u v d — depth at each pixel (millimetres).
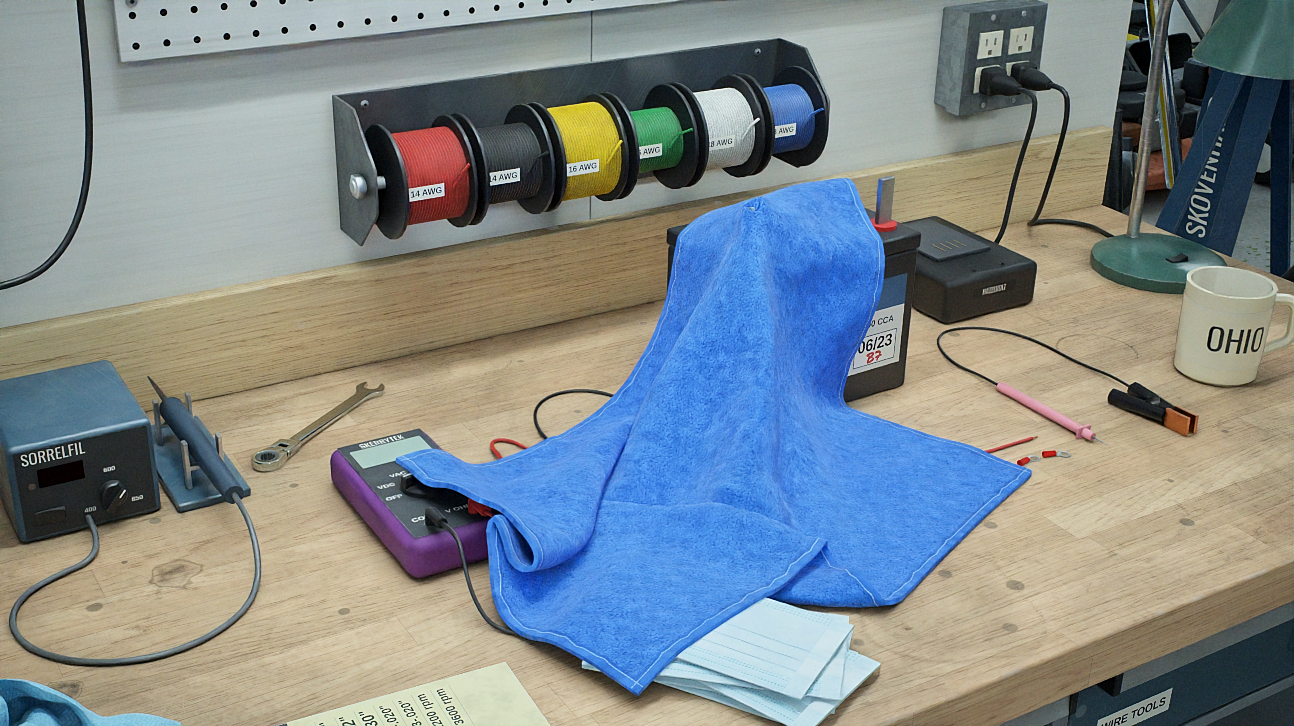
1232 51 1544
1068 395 1491
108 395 1258
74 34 1278
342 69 1411
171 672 1070
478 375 1501
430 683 1063
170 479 1292
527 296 1585
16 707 945
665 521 1206
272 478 1313
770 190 1707
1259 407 1477
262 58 1368
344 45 1403
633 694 1059
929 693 1068
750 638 1082
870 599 1147
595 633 1081
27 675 1063
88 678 1062
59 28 1271
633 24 1552
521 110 1452
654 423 1289
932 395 1484
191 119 1356
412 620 1132
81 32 1205
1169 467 1366
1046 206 1939
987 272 1640
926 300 1646
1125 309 1684
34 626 1115
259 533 1234
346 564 1197
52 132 1299
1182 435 1421
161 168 1358
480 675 1073
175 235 1388
